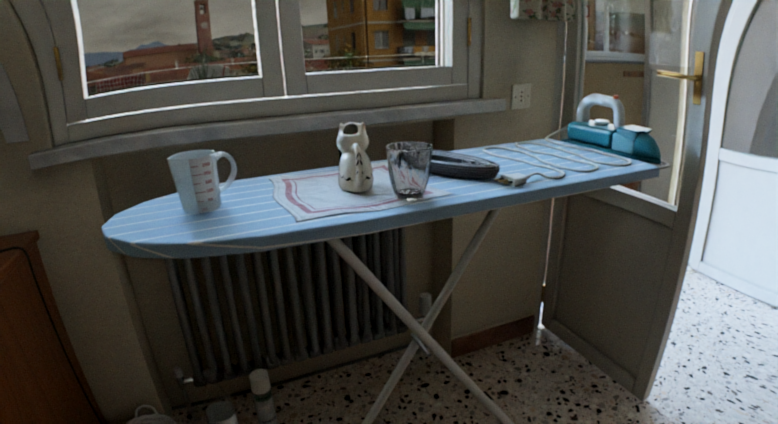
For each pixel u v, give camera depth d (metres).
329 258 1.434
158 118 1.058
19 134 0.914
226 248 0.632
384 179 0.889
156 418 1.198
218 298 1.395
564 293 1.684
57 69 0.914
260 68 1.120
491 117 1.405
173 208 0.769
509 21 1.323
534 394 1.463
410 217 0.710
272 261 1.294
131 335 1.182
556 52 1.437
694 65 1.010
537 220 1.619
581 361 1.603
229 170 1.286
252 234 0.642
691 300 1.904
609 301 1.477
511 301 1.700
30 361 0.830
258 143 1.294
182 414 1.414
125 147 0.993
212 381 1.194
